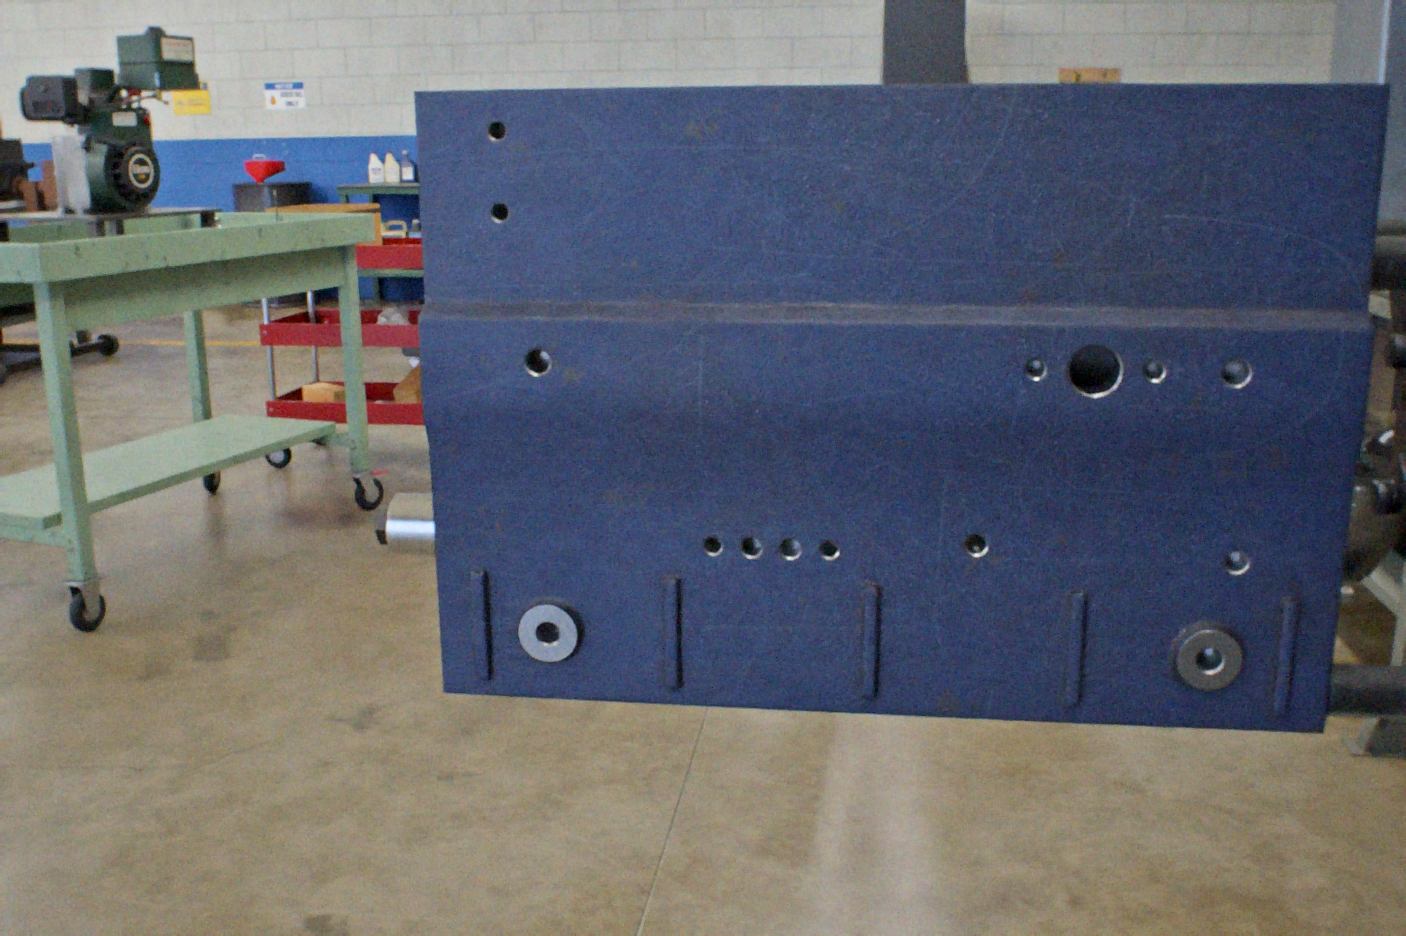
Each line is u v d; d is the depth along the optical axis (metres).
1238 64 8.641
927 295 0.639
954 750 2.412
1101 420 0.630
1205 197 0.610
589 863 2.038
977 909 1.903
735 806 2.213
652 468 0.672
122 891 1.956
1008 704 0.677
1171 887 1.951
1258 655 0.653
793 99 0.625
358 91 9.478
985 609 0.666
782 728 2.511
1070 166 0.615
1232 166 0.606
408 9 9.290
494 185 0.654
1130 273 0.623
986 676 0.675
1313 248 0.609
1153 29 8.662
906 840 2.098
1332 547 0.635
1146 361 0.620
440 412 0.674
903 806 2.208
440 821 2.168
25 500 3.149
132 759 2.389
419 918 1.891
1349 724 2.493
